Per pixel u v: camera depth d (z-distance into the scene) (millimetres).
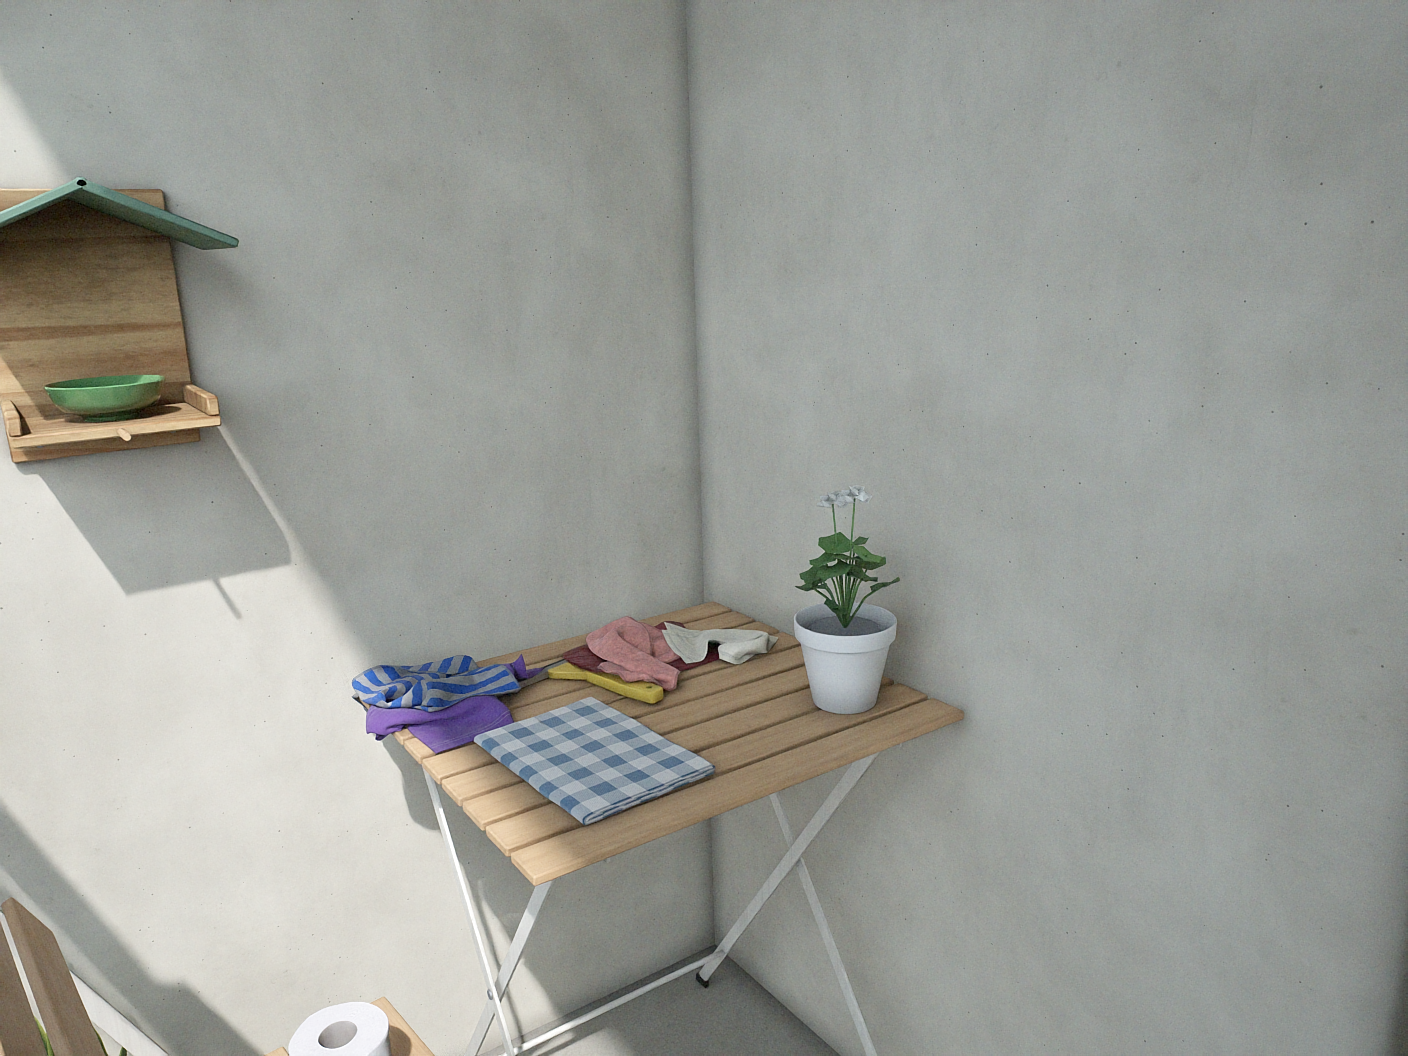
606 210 1582
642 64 1569
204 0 1236
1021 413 1205
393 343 1439
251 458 1364
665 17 1576
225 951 1470
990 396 1238
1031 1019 1354
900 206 1304
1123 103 1039
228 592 1380
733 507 1711
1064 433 1162
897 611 1432
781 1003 1845
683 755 1206
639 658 1465
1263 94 930
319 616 1454
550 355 1576
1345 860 985
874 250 1353
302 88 1313
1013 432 1219
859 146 1344
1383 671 929
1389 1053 981
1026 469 1213
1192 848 1117
